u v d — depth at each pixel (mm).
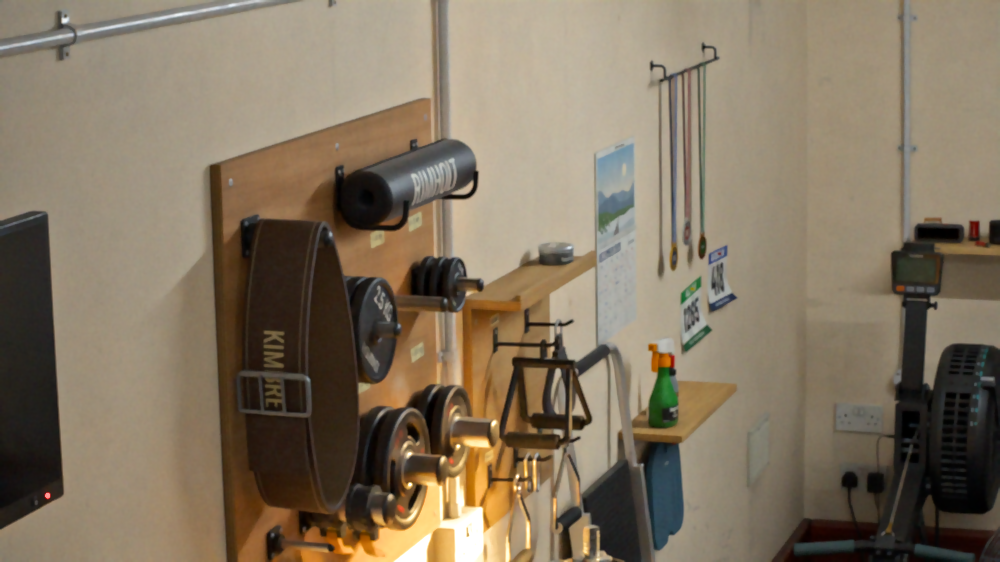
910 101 7042
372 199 3725
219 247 3332
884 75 7053
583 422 4498
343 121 3765
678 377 5825
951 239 6944
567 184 4898
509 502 4575
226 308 3347
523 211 4636
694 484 6028
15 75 2800
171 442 3238
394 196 3662
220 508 3395
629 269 5346
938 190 7062
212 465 3364
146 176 3136
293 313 3341
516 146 4578
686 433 5319
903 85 7022
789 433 7110
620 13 5212
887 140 7086
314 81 3649
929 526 7254
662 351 5327
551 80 4767
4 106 2780
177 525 3265
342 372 3490
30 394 2613
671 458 5651
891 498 6568
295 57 3577
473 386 4350
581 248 5010
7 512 2574
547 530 4873
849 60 7080
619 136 5244
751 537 6686
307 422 3361
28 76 2829
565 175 4882
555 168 4817
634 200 5361
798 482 7275
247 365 3372
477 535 4335
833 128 7133
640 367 5491
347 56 3768
